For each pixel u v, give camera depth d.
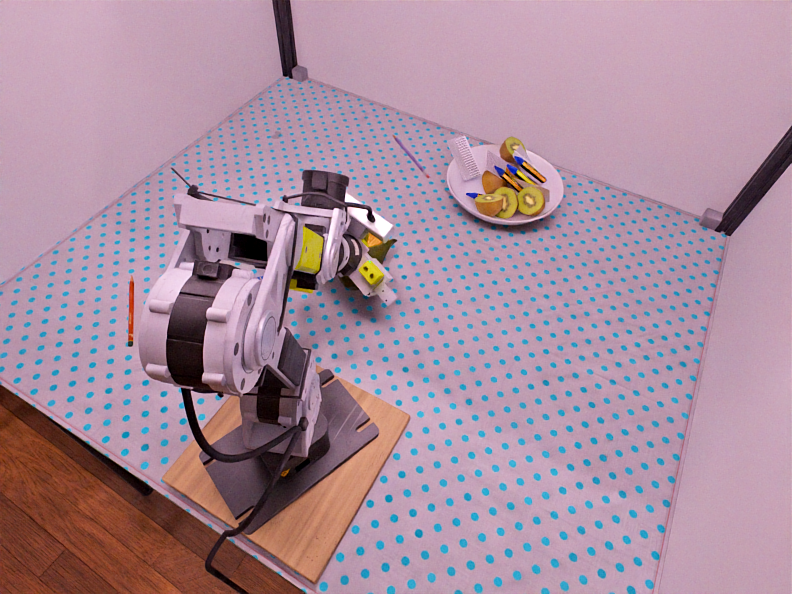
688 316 0.867
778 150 0.843
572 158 1.070
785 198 0.800
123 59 0.881
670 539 0.645
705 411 0.720
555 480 0.690
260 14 1.122
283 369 0.442
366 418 0.704
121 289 0.856
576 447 0.719
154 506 1.448
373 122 1.173
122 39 0.864
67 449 1.536
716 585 0.504
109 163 0.941
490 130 1.121
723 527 0.539
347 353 0.797
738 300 0.793
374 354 0.798
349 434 0.689
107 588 1.323
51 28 0.760
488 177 0.981
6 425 1.574
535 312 0.860
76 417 0.718
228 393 0.369
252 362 0.347
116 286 0.860
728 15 0.777
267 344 0.363
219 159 1.071
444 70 1.075
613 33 0.870
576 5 0.868
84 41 0.810
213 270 0.342
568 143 1.051
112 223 0.947
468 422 0.735
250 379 0.368
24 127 0.784
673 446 0.726
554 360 0.804
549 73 0.970
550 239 0.966
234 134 1.125
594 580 0.619
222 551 1.385
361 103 1.218
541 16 0.907
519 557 0.631
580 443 0.723
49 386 0.745
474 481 0.685
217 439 0.688
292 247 0.394
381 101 1.215
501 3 0.926
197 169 1.049
